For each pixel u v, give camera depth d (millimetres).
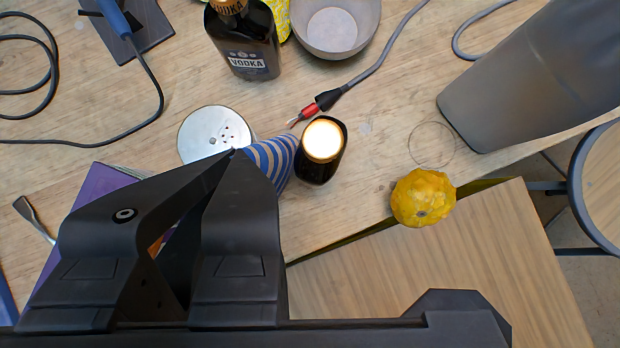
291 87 358
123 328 66
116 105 356
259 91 357
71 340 61
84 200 223
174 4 361
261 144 195
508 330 522
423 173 303
